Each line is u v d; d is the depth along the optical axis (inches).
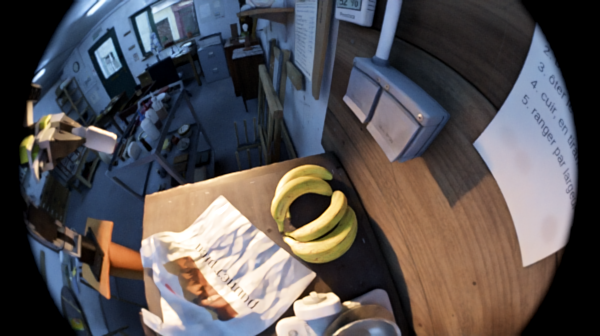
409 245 8.40
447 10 2.16
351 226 10.37
